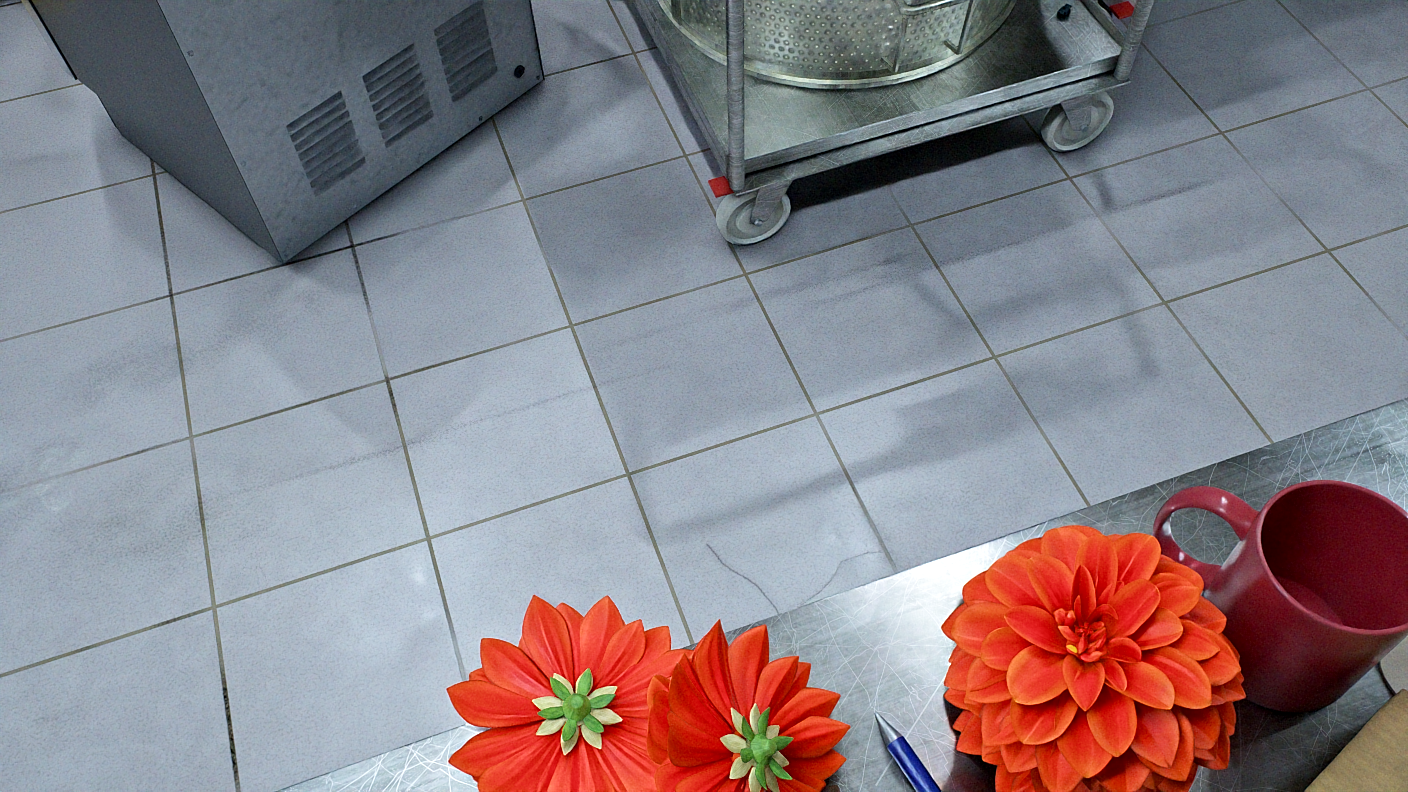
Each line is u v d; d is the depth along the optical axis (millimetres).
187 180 2091
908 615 656
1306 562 641
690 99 1942
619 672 613
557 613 625
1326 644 555
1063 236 2010
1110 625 524
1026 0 2052
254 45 1743
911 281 1965
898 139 1918
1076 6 2038
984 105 1948
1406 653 634
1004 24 2018
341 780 614
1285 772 603
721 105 1926
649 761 585
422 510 1745
